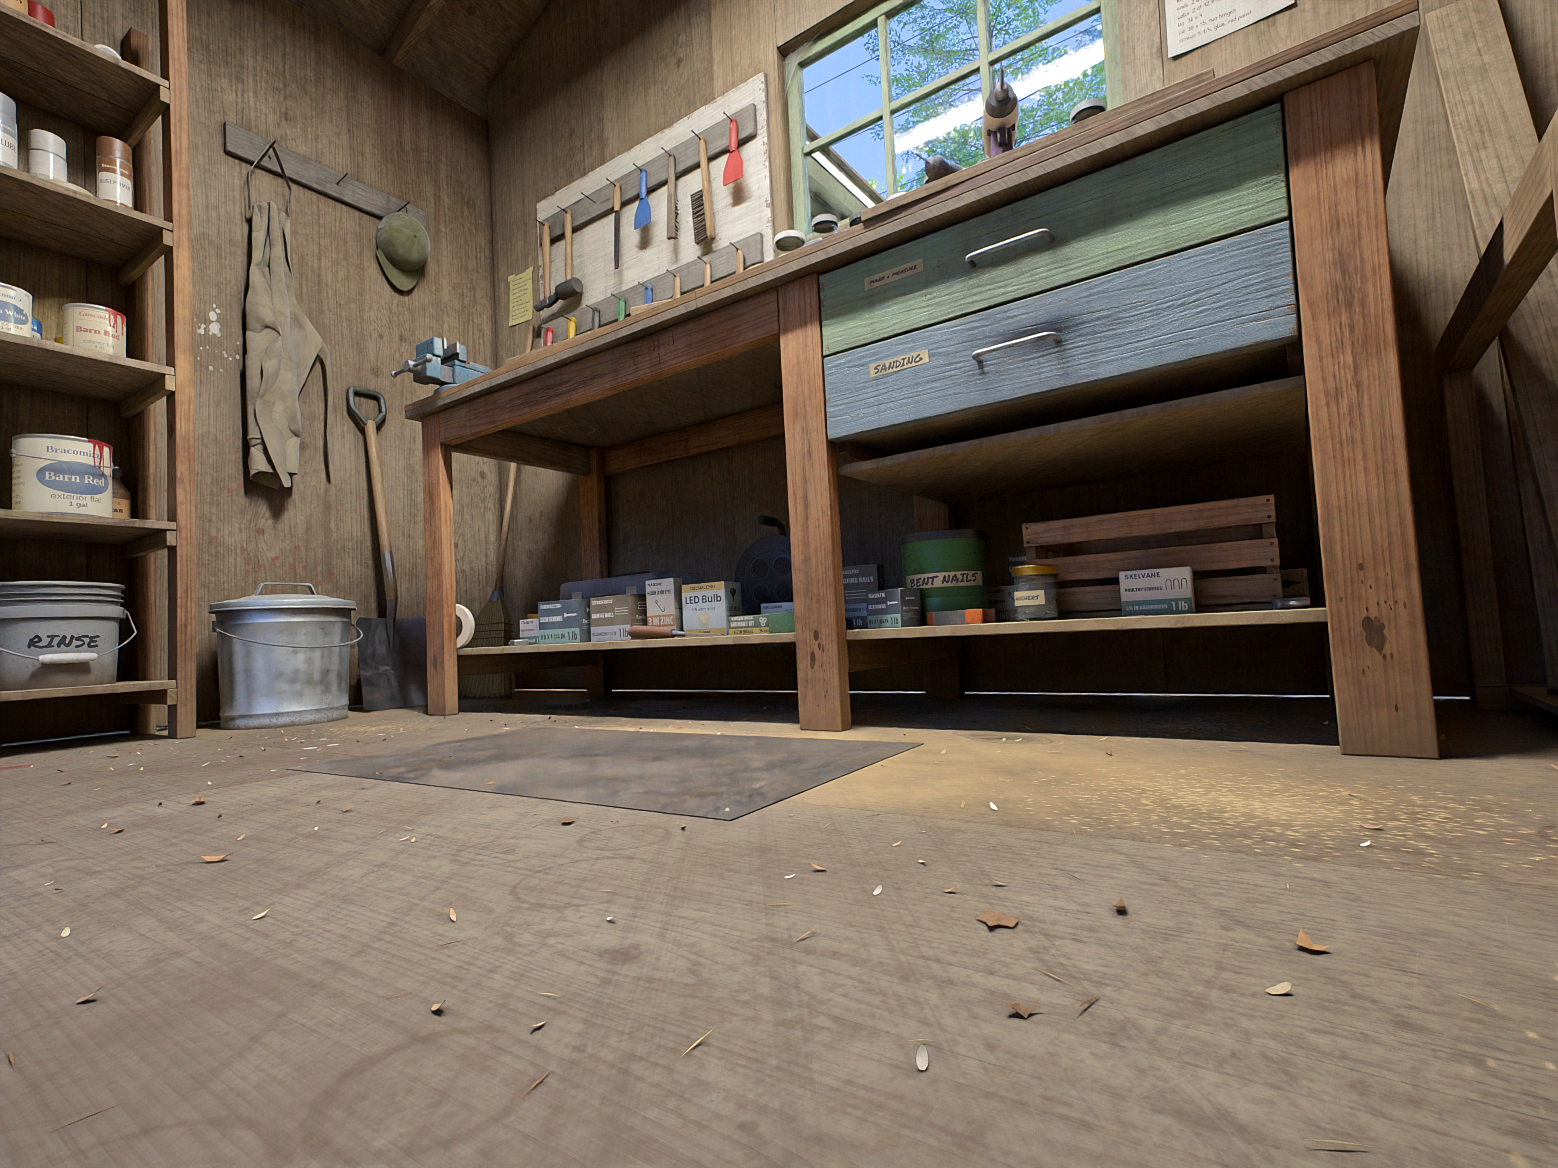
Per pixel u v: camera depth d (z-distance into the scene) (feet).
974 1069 1.026
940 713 5.047
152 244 6.246
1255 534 4.470
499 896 1.821
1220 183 3.329
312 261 8.088
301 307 7.961
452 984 1.363
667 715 5.780
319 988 1.379
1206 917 1.497
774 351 5.804
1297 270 3.163
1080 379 3.647
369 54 8.794
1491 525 4.335
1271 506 3.631
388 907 1.788
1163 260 3.451
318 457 7.978
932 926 1.510
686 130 7.912
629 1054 1.104
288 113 8.019
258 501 7.493
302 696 6.554
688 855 2.076
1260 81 3.179
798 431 4.587
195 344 7.173
